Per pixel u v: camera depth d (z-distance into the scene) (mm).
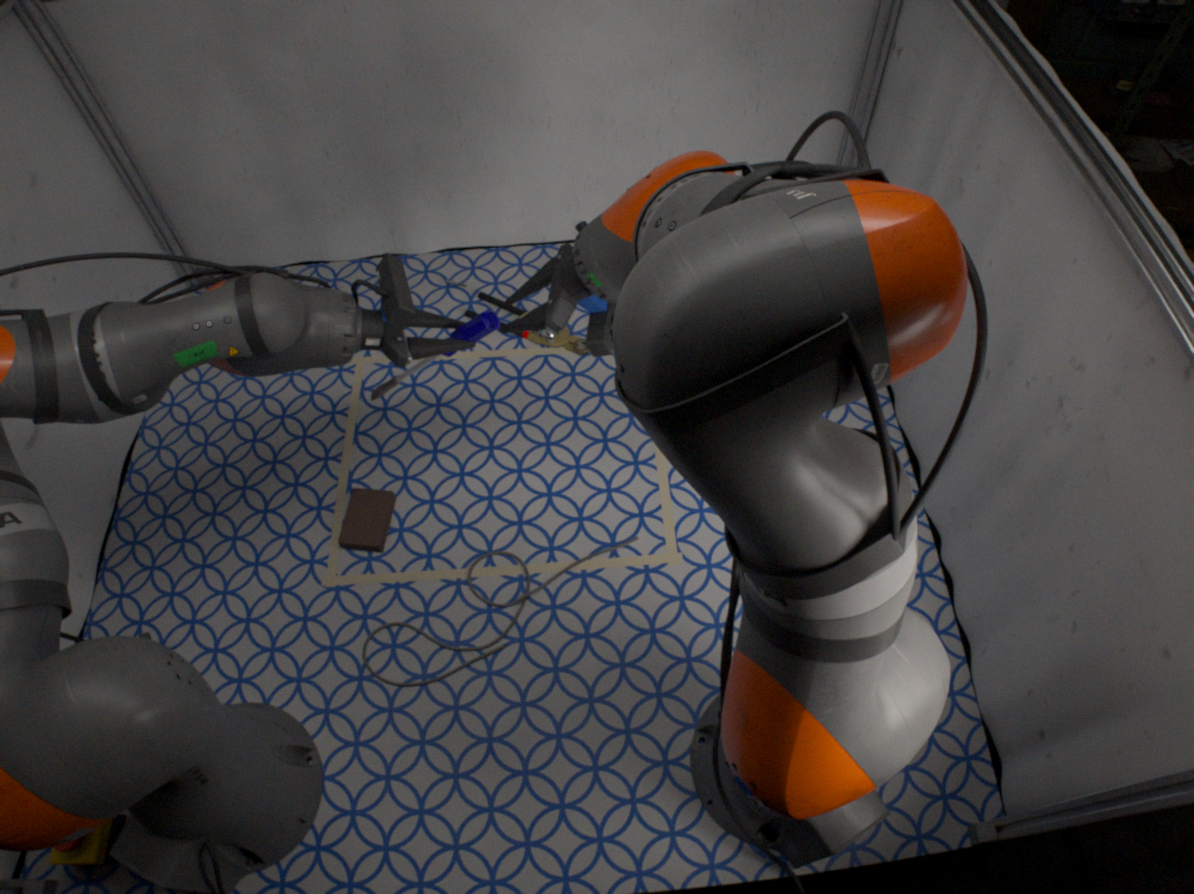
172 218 1379
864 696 567
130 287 1284
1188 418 611
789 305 384
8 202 963
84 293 1142
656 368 410
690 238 410
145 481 1232
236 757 795
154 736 635
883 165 1280
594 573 1149
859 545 487
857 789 617
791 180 525
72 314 765
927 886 1543
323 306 895
